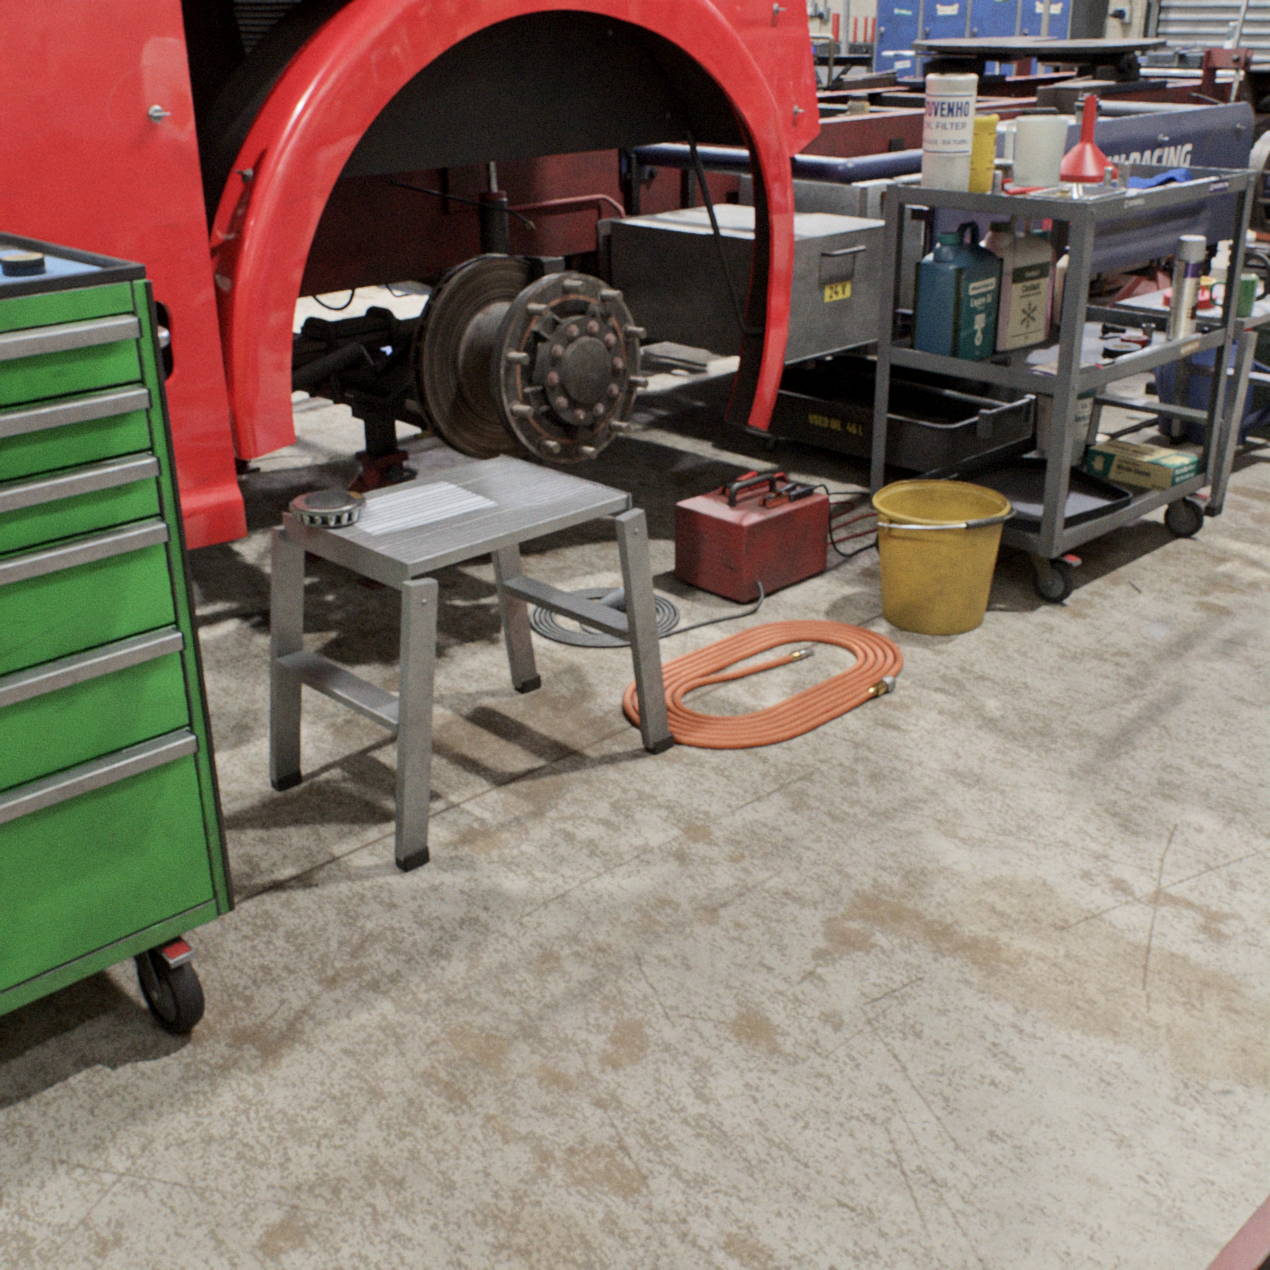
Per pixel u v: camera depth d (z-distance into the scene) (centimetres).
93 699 179.9
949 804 258.5
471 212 376.0
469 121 308.4
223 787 267.0
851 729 285.0
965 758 273.8
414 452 459.4
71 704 178.1
